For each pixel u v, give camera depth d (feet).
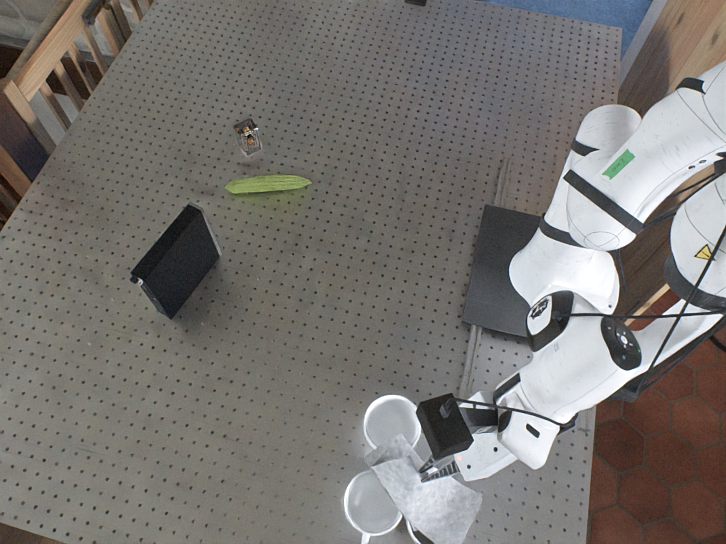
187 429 3.433
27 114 4.592
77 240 4.035
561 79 4.861
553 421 2.279
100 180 4.283
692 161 2.432
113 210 4.169
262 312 3.801
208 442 3.400
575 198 2.755
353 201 4.232
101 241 4.035
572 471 3.357
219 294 3.857
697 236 1.970
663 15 5.655
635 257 5.127
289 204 4.209
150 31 5.052
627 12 9.142
